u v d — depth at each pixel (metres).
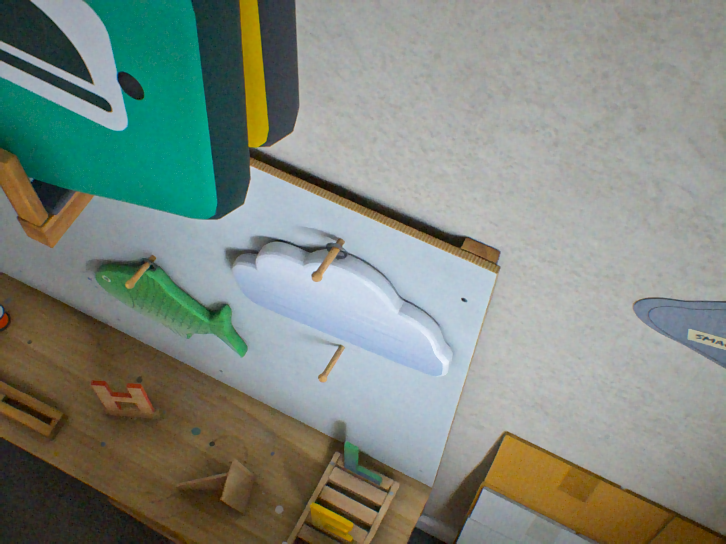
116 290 1.631
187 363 1.894
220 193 0.811
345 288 1.168
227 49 0.680
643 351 1.059
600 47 0.724
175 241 1.388
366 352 1.381
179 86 0.709
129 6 0.667
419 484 1.783
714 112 0.722
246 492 1.752
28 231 1.012
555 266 1.004
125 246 1.510
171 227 1.352
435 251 1.040
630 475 1.358
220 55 0.679
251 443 1.822
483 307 1.092
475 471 1.673
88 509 2.158
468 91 0.840
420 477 1.758
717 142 0.746
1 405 1.826
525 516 1.600
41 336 1.935
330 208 1.076
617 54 0.721
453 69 0.826
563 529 1.568
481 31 0.771
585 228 0.923
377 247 1.098
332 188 1.098
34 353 1.916
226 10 0.651
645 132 0.775
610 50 0.721
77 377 1.890
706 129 0.740
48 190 0.995
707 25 0.660
